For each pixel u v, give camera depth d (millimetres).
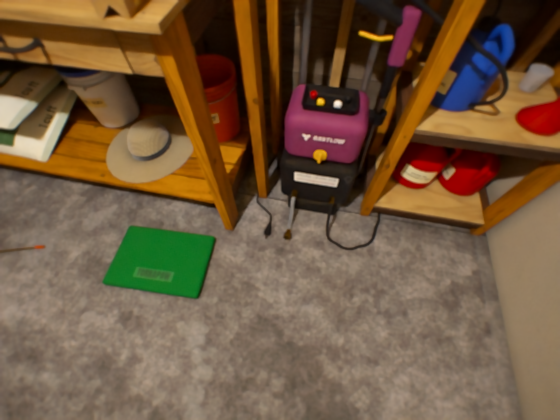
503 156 1162
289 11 1004
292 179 1093
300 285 1081
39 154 1144
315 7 975
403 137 828
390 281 1082
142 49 546
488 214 1086
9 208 1297
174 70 571
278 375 922
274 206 1277
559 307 797
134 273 1082
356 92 881
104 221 1250
